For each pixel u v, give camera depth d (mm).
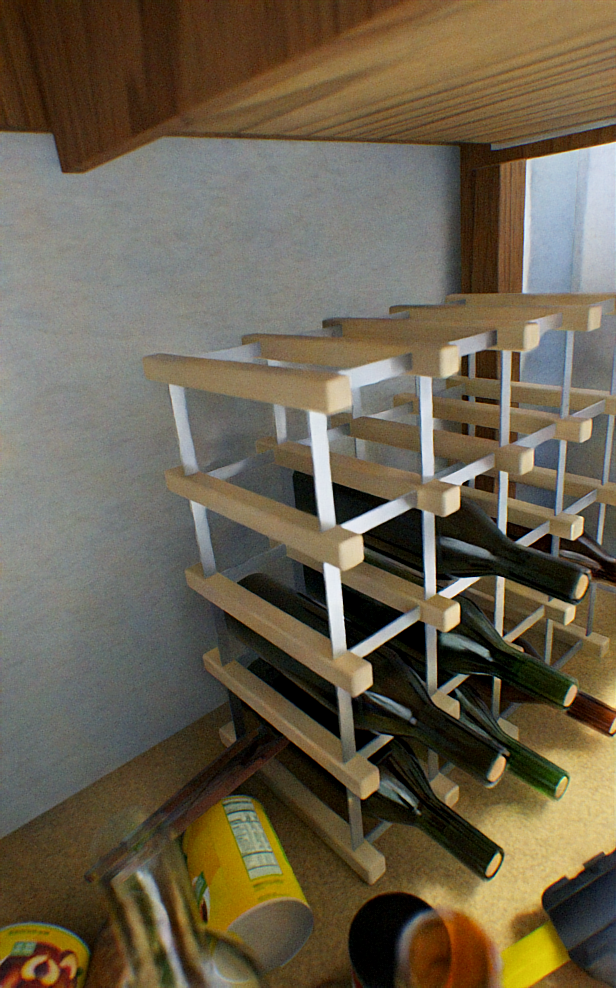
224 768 544
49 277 495
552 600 631
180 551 644
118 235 523
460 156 748
